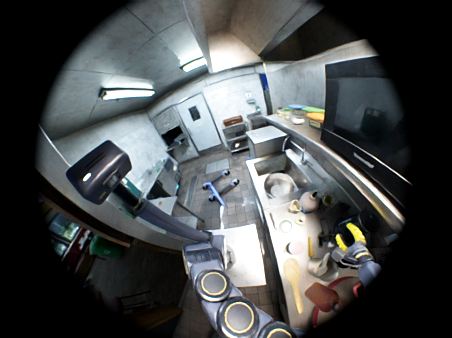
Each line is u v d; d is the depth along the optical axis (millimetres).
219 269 97
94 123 712
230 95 2158
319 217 367
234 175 2141
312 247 258
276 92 805
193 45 606
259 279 251
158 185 1697
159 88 1449
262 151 1005
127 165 113
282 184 905
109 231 265
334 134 166
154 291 471
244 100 2245
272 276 551
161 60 643
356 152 105
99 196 62
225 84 1967
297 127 378
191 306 364
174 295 473
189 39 480
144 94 1194
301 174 711
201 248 147
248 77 1837
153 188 1752
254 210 1363
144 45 301
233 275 302
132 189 1168
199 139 2995
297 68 372
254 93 2112
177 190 2349
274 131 1017
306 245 294
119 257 869
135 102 1330
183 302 402
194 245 161
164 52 530
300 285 150
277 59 641
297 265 235
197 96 2171
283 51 553
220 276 81
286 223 442
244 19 241
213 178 2289
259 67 1634
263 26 246
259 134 1067
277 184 942
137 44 249
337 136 157
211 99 2207
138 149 1797
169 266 857
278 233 414
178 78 1449
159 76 997
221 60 698
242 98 2210
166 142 2930
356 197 225
